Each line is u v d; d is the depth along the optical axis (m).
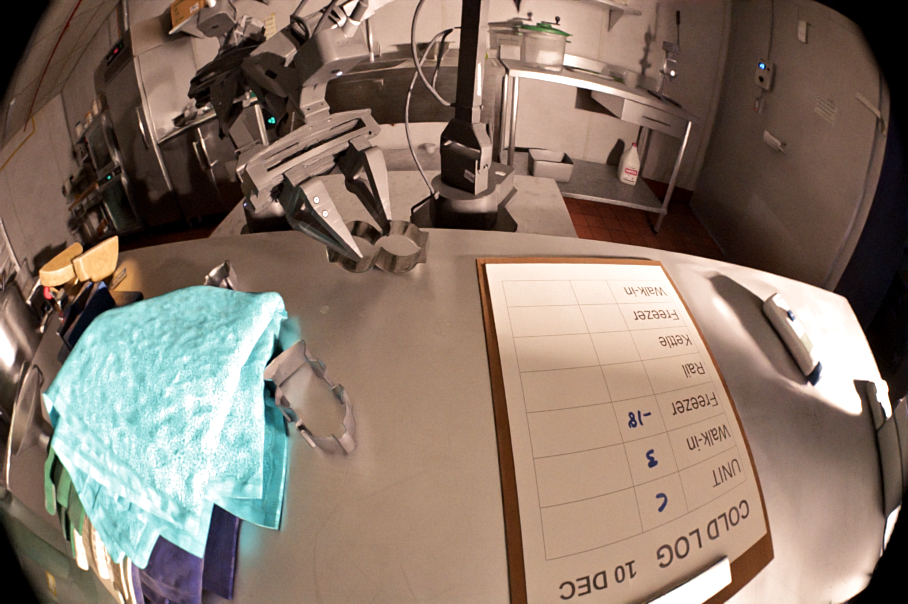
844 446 0.104
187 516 0.112
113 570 0.068
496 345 0.234
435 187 0.536
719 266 0.308
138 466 0.106
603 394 0.202
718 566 0.102
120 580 0.066
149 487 0.106
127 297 0.262
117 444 0.102
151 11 1.064
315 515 0.156
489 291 0.271
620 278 0.281
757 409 0.177
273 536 0.144
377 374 0.223
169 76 1.440
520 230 0.592
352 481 0.172
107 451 0.095
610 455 0.173
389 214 0.286
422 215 0.612
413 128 2.315
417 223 0.594
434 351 0.236
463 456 0.184
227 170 1.801
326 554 0.142
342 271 0.298
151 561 0.092
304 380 0.219
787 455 0.139
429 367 0.227
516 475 0.170
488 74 1.441
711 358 0.214
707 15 1.134
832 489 0.086
